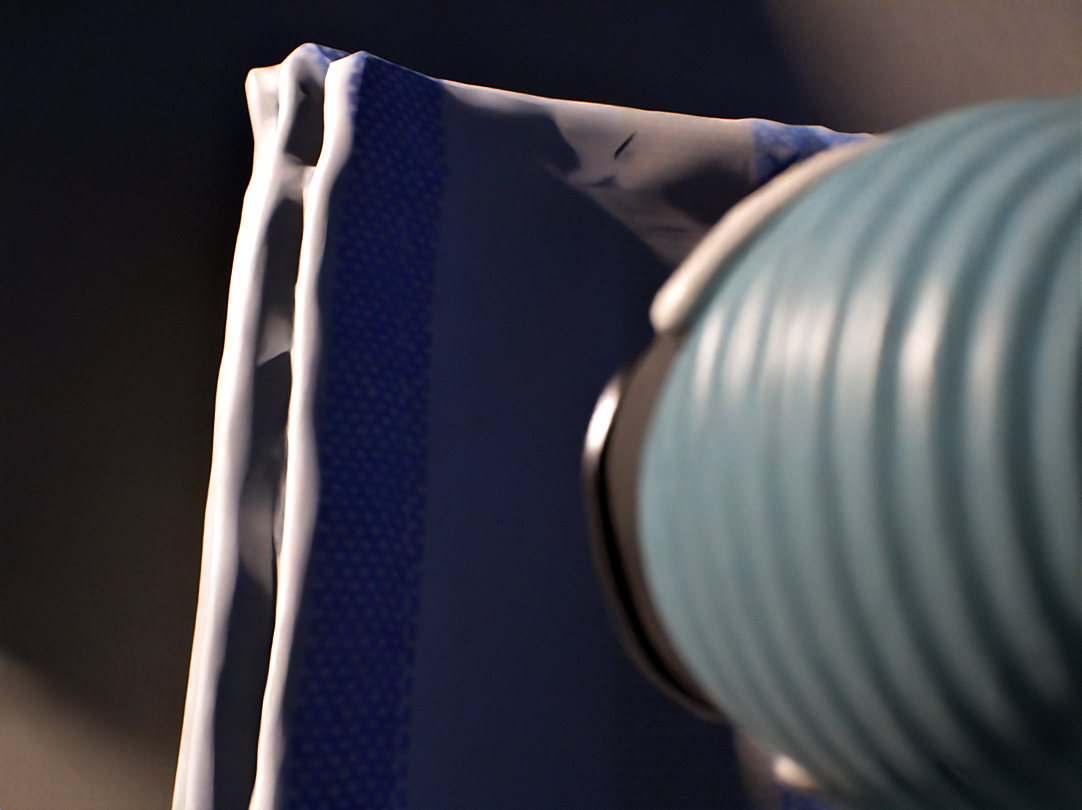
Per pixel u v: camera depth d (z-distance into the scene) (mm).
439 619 106
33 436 120
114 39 143
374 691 98
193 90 143
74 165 134
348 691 96
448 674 105
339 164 113
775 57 170
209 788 90
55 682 110
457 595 108
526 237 125
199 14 148
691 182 130
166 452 123
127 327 128
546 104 128
